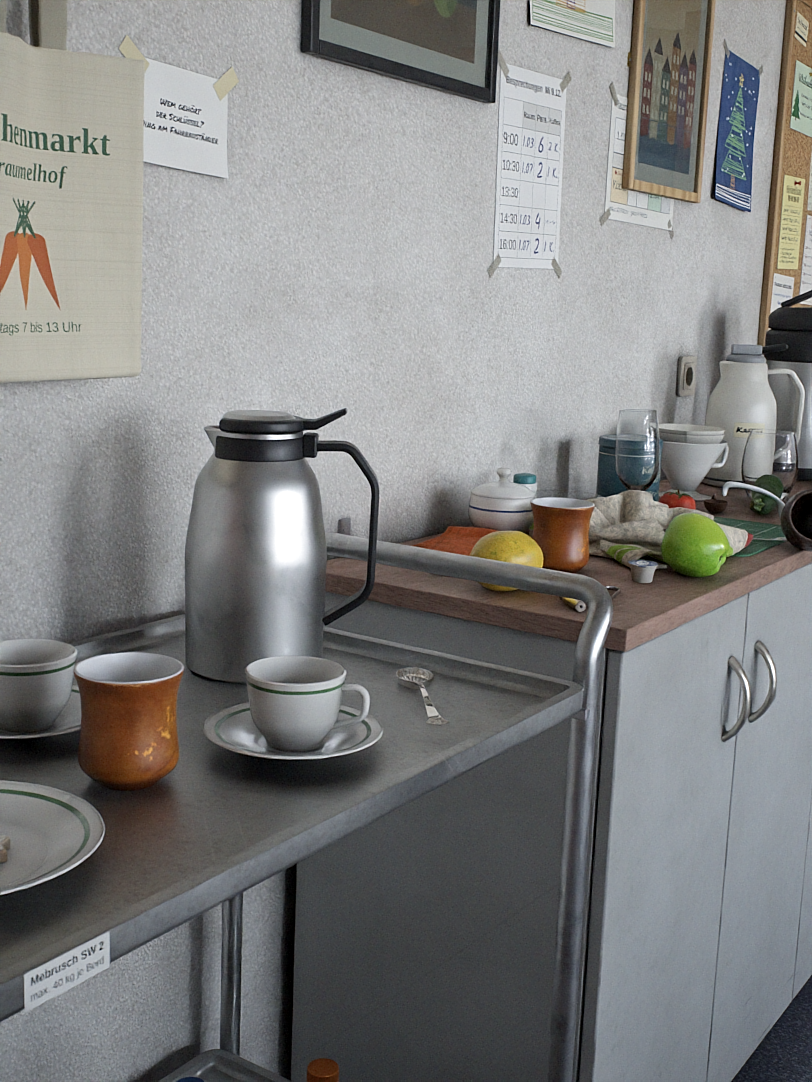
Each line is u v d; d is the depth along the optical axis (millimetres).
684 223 2557
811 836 2152
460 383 1942
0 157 1134
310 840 885
